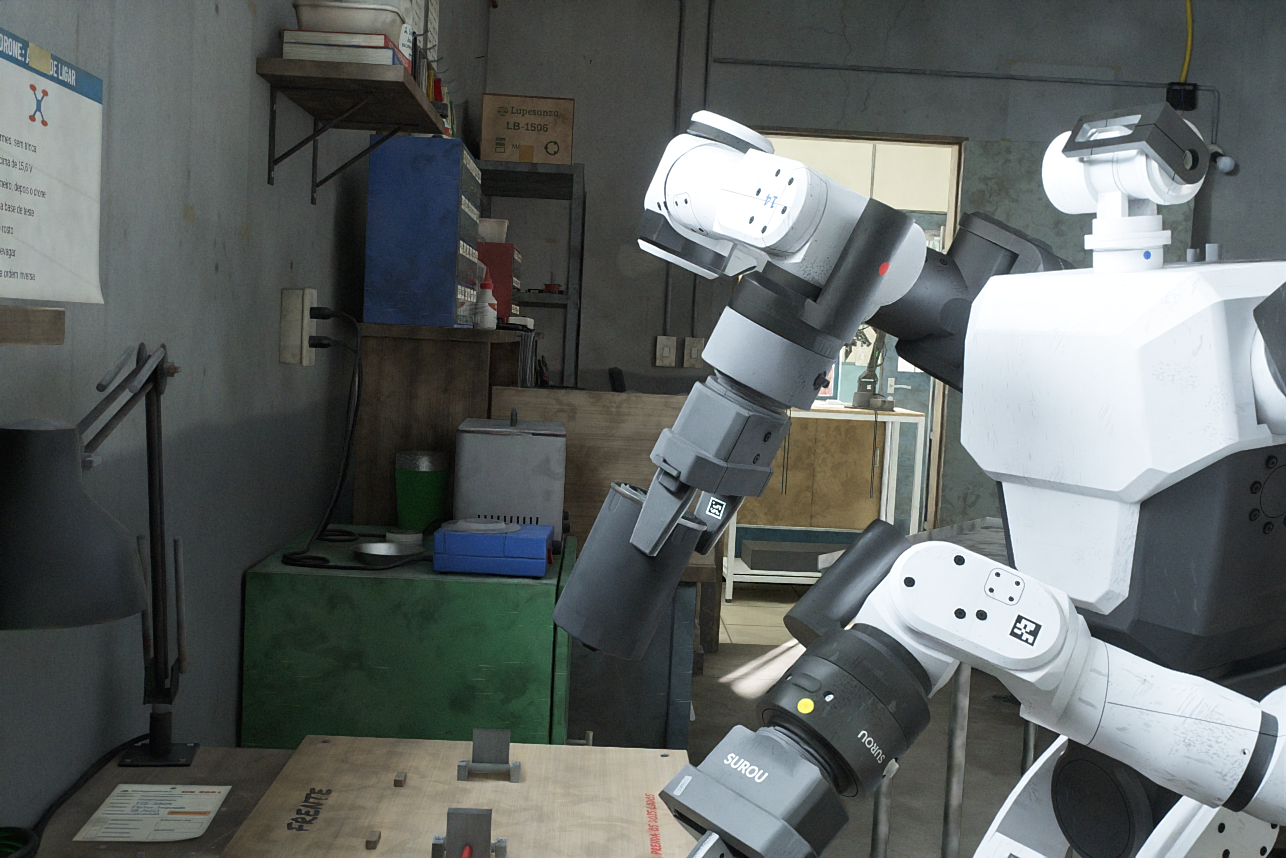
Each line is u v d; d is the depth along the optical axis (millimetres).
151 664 1412
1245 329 966
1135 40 5462
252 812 1219
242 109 1817
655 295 5476
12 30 1109
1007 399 1100
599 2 5389
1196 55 5473
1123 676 858
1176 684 858
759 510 7179
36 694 1224
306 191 2232
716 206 1022
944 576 863
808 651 879
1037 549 1103
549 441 2143
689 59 5415
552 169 4497
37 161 1170
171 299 1555
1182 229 5235
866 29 5427
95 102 1295
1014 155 5380
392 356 2443
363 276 2808
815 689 844
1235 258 5535
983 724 4718
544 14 5386
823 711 835
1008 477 1115
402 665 1937
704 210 1100
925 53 5441
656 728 2560
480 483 2141
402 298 2456
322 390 2442
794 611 900
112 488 1393
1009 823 1173
